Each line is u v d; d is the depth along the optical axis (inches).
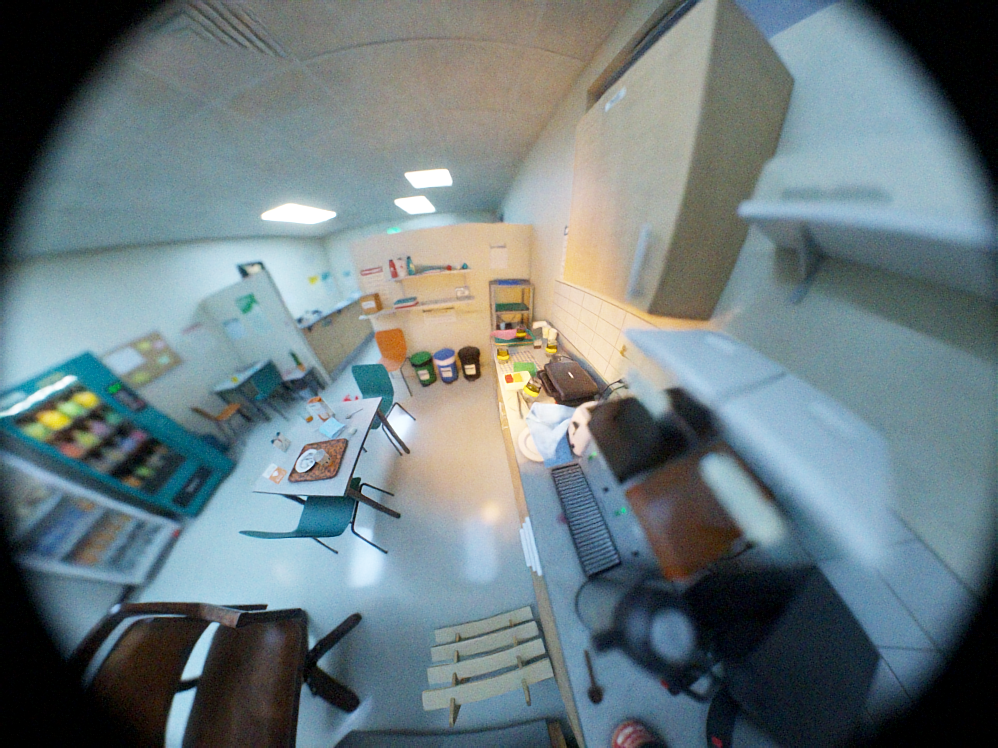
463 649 19.69
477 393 92.22
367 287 69.13
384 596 28.61
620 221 13.96
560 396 34.21
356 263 61.37
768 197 4.20
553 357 45.81
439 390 93.97
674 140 6.19
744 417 4.74
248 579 20.18
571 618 11.78
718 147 5.10
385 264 65.19
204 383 45.17
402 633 22.86
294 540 33.17
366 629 21.79
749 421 4.55
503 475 58.93
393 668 16.69
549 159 39.32
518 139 42.89
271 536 16.11
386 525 43.26
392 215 125.70
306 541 34.10
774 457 3.49
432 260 68.99
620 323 31.10
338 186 53.75
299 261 106.79
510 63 14.80
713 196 7.41
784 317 8.23
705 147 5.29
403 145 39.29
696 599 9.85
